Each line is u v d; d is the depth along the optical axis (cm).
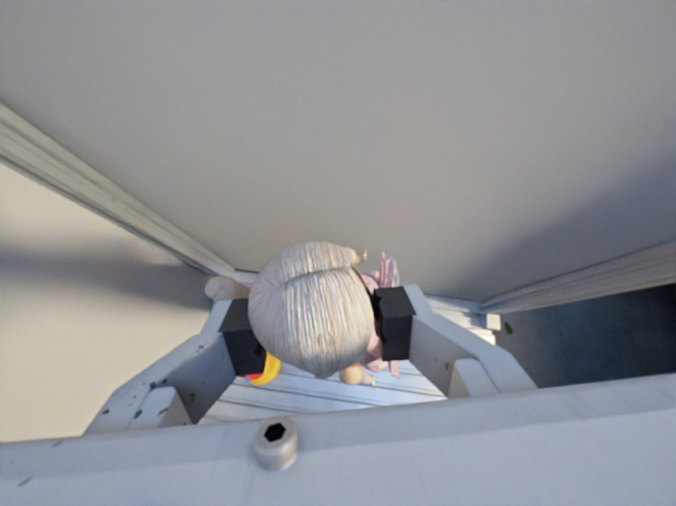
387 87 14.3
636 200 20.2
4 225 22.5
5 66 16.1
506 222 26.0
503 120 15.2
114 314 34.6
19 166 22.1
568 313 134.6
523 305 45.2
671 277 26.1
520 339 130.4
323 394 55.1
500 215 24.9
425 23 11.3
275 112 16.9
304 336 5.9
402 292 8.6
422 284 53.2
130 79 15.9
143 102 17.5
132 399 5.5
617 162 17.0
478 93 13.9
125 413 5.3
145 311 40.0
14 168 22.2
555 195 21.0
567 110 14.1
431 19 11.1
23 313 24.6
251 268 60.0
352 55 12.9
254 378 48.5
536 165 18.2
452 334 6.8
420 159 19.2
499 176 19.8
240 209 31.3
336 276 6.3
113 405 5.4
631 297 137.3
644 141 15.2
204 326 7.6
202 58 14.1
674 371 125.8
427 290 57.5
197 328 55.1
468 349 6.3
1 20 13.4
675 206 20.3
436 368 7.4
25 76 16.7
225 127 18.8
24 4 12.6
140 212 33.2
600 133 15.1
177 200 31.2
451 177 20.7
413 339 7.9
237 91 15.8
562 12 10.3
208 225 37.7
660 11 9.8
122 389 5.7
